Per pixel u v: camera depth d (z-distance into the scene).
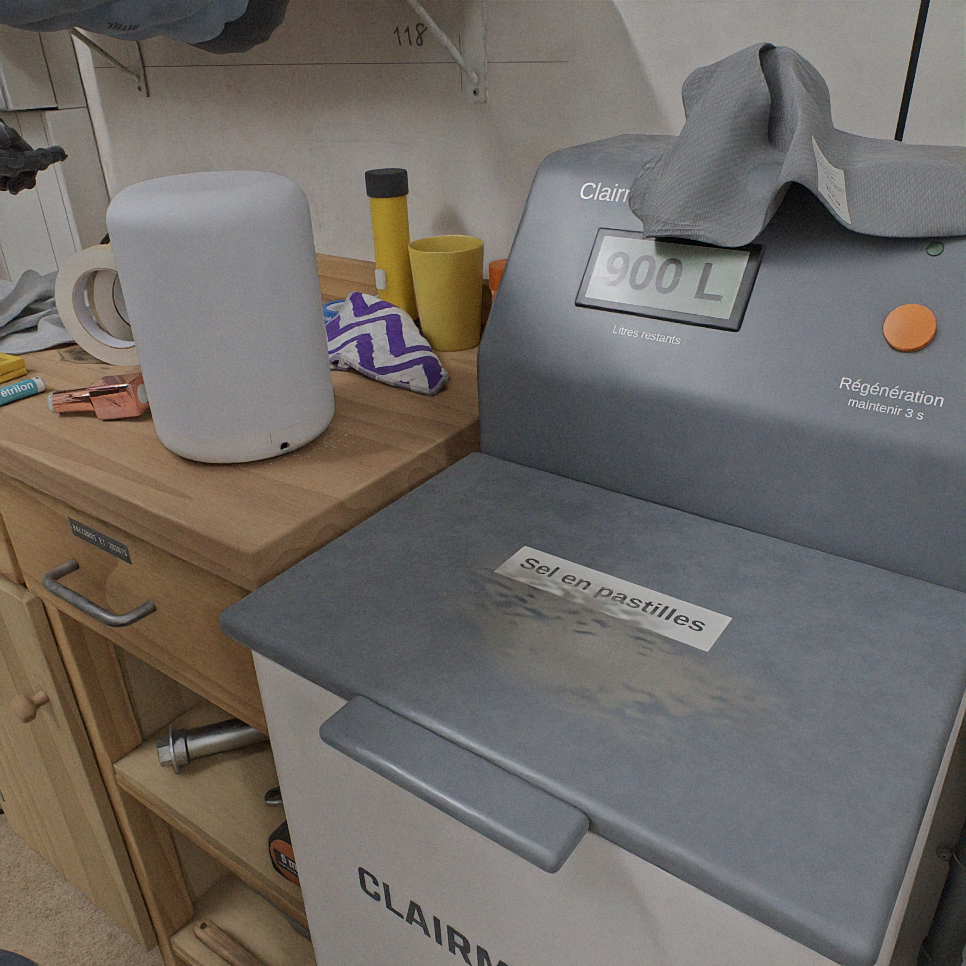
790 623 0.408
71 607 0.786
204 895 1.159
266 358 0.601
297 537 0.564
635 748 0.342
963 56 0.587
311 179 0.995
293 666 0.406
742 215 0.483
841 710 0.356
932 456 0.415
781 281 0.468
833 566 0.448
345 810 0.442
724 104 0.491
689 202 0.481
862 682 0.370
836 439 0.440
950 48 0.589
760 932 0.295
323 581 0.453
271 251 0.577
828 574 0.442
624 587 0.438
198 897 1.154
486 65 0.799
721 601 0.425
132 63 1.092
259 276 0.577
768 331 0.466
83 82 1.175
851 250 0.452
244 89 1.000
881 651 0.388
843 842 0.299
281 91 0.968
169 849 1.068
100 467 0.648
